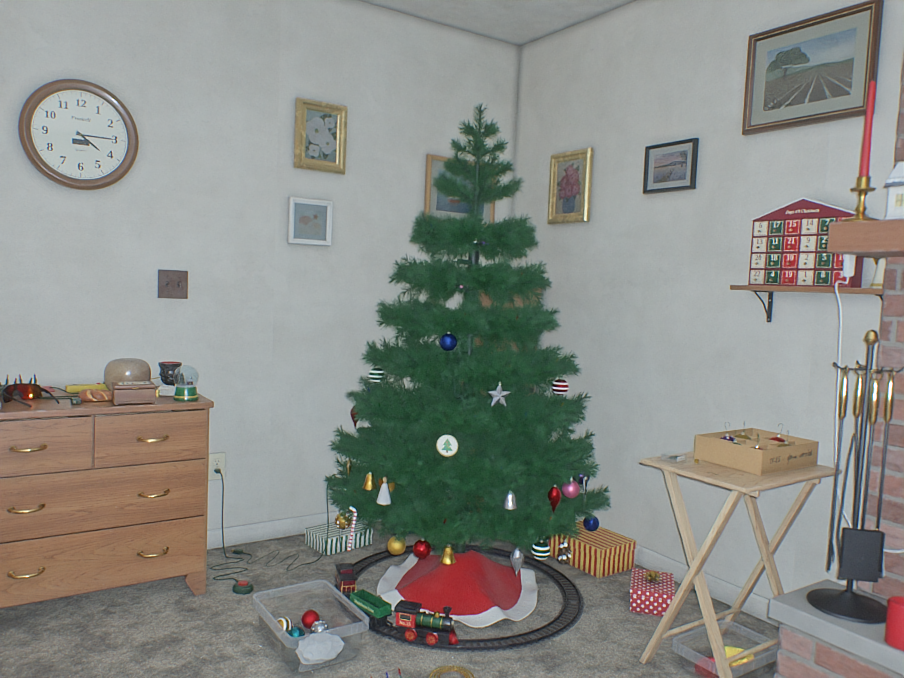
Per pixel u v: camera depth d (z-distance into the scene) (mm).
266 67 3042
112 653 2202
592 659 2291
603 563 2954
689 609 2688
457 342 2427
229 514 3123
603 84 3277
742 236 2696
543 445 2566
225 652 2238
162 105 2828
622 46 3181
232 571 2856
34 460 2288
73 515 2365
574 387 3446
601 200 3292
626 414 3175
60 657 2168
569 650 2343
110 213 2759
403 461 2470
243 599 2612
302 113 3120
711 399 2813
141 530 2488
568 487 2429
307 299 3236
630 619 2585
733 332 2730
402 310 2540
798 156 2513
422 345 2828
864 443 1792
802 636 1812
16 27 2540
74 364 2736
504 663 2244
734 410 2729
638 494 3122
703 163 2836
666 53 2982
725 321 2759
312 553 3081
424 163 3511
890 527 1878
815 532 2471
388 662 2220
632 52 3134
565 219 3449
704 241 2835
